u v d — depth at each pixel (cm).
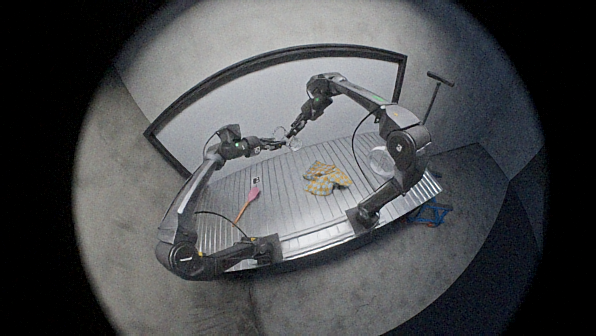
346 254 114.2
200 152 61.1
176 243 11.3
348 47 35.8
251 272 103.3
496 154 122.2
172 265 9.5
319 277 105.6
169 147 46.4
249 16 18.3
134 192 25.6
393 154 19.0
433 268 85.1
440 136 127.6
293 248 50.0
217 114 49.0
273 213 63.5
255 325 77.0
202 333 29.9
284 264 115.8
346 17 25.4
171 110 31.1
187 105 36.5
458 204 113.2
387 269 98.7
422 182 61.0
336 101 64.9
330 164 76.5
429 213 118.7
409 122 15.4
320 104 33.9
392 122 15.8
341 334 70.9
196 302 41.5
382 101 17.8
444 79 25.0
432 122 101.8
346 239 52.1
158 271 28.3
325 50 36.1
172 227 12.2
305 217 60.2
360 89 20.4
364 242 117.7
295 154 85.7
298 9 20.5
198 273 13.6
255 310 89.5
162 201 45.2
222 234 59.8
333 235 51.0
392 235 115.9
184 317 27.4
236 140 33.0
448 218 108.4
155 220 37.3
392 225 121.5
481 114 85.1
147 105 24.7
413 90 67.7
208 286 58.2
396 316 70.1
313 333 74.4
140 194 29.5
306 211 61.8
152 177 39.0
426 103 78.9
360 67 47.6
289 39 34.9
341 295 93.3
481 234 78.3
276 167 81.2
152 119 33.1
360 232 49.4
